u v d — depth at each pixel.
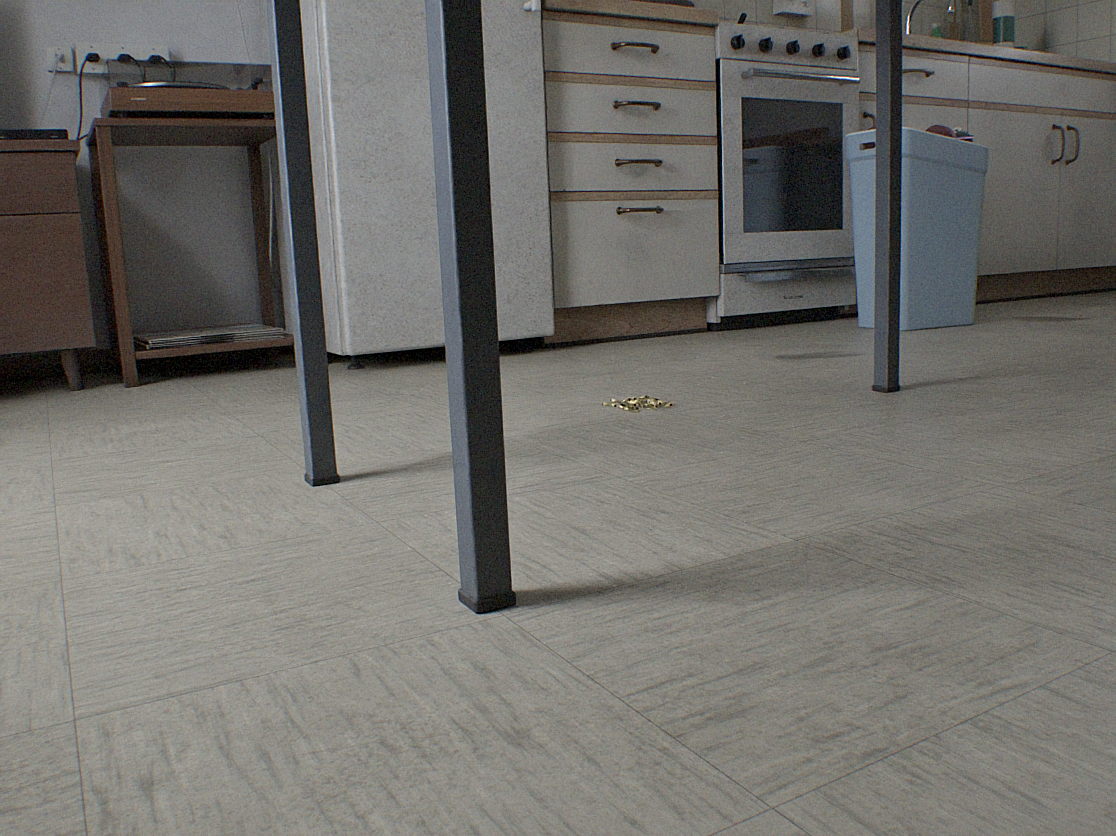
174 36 2.415
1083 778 0.461
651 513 0.961
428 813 0.462
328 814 0.464
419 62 2.123
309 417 1.115
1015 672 0.579
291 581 0.803
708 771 0.489
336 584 0.792
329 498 1.072
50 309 1.984
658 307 2.671
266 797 0.480
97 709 0.581
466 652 0.648
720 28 2.557
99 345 2.427
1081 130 3.462
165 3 2.393
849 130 2.836
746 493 1.019
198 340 2.186
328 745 0.530
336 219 2.087
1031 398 1.500
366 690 0.597
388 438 1.401
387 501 1.049
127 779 0.499
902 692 0.562
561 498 1.032
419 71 2.126
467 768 0.502
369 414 1.614
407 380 2.014
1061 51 3.895
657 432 1.362
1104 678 0.563
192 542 0.924
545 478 1.123
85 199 2.364
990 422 1.330
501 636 0.673
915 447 1.198
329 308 2.219
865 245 2.637
